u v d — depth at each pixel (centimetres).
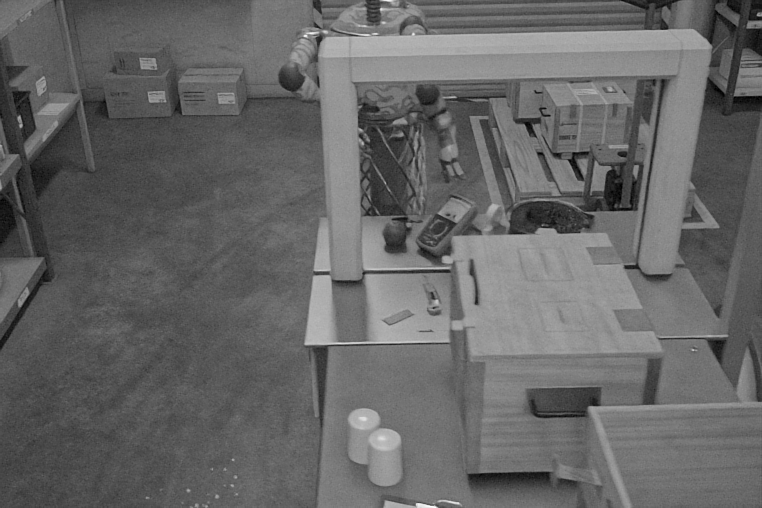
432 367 170.1
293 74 218.9
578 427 134.8
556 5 504.9
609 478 109.3
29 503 247.4
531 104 444.2
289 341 313.1
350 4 504.1
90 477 255.9
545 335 131.9
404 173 251.7
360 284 197.3
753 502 127.1
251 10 512.2
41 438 271.1
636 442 121.0
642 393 131.5
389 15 238.2
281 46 522.7
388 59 171.9
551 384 130.6
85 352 310.0
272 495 248.0
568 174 396.8
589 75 173.6
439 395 162.7
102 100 538.2
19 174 328.8
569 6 505.0
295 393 287.5
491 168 439.0
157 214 402.8
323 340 178.8
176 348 310.9
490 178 428.7
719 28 518.2
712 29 515.8
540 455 137.5
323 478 144.6
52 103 412.8
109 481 254.3
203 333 318.7
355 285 197.0
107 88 502.7
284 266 359.2
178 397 287.0
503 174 432.6
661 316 183.6
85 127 433.3
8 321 312.1
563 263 150.3
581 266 149.3
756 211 163.3
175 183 431.8
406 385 165.4
